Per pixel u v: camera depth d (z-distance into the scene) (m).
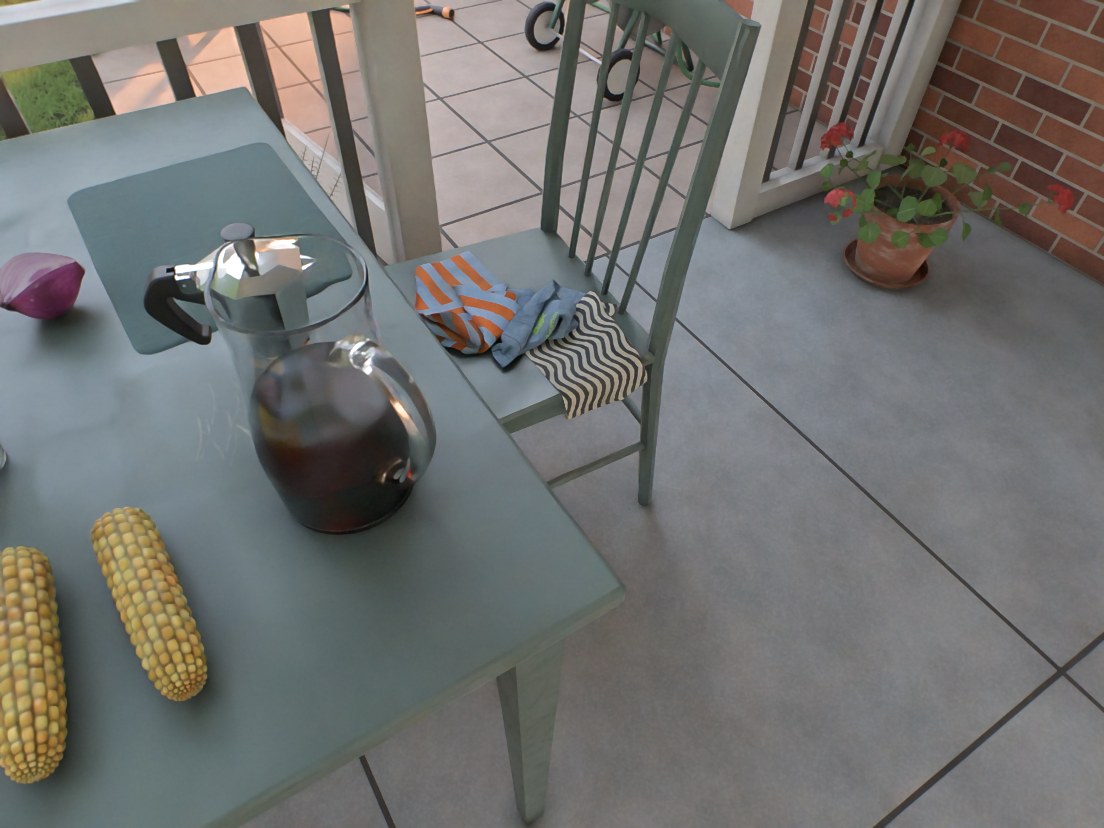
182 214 0.914
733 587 1.425
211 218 0.909
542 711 0.794
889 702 1.283
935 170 1.919
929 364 1.843
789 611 1.393
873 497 1.573
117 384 0.726
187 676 0.506
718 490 1.576
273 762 0.498
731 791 1.184
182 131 1.055
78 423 0.692
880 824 1.157
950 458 1.645
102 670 0.537
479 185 2.351
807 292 2.023
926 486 1.593
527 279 1.321
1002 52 2.056
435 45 3.046
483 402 0.719
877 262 2.008
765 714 1.266
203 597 0.577
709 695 1.286
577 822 1.151
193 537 0.612
